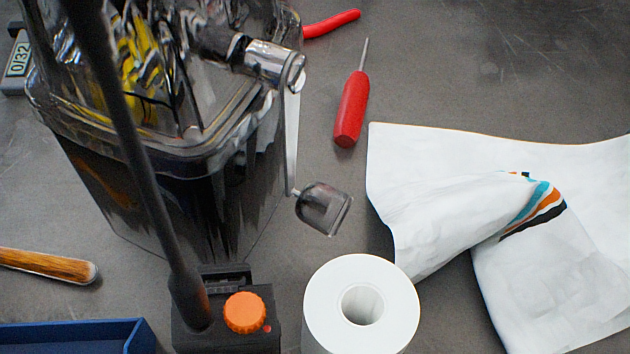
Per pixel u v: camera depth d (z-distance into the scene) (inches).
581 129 19.41
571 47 20.72
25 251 16.95
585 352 16.71
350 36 20.53
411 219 14.66
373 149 18.56
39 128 18.98
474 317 17.00
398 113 19.38
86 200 18.06
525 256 15.58
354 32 20.60
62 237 17.62
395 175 18.38
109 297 16.99
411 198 15.73
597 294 15.69
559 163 18.35
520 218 16.09
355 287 14.05
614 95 20.00
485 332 16.85
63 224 17.77
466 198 14.72
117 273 17.24
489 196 14.72
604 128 19.47
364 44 20.41
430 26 20.81
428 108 19.49
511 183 14.81
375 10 21.02
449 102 19.60
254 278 17.26
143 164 6.66
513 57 20.42
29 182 18.26
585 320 16.05
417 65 20.13
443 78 19.96
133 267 17.32
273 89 11.14
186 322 11.14
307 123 19.16
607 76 20.30
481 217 14.76
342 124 18.21
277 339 11.67
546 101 19.77
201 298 10.29
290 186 14.66
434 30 20.75
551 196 14.65
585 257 15.17
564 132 19.34
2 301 16.89
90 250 17.48
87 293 17.02
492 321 16.47
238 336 11.62
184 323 11.65
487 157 18.78
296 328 16.78
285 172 13.86
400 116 19.34
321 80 19.79
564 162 18.32
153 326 16.72
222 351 11.70
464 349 16.67
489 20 21.03
